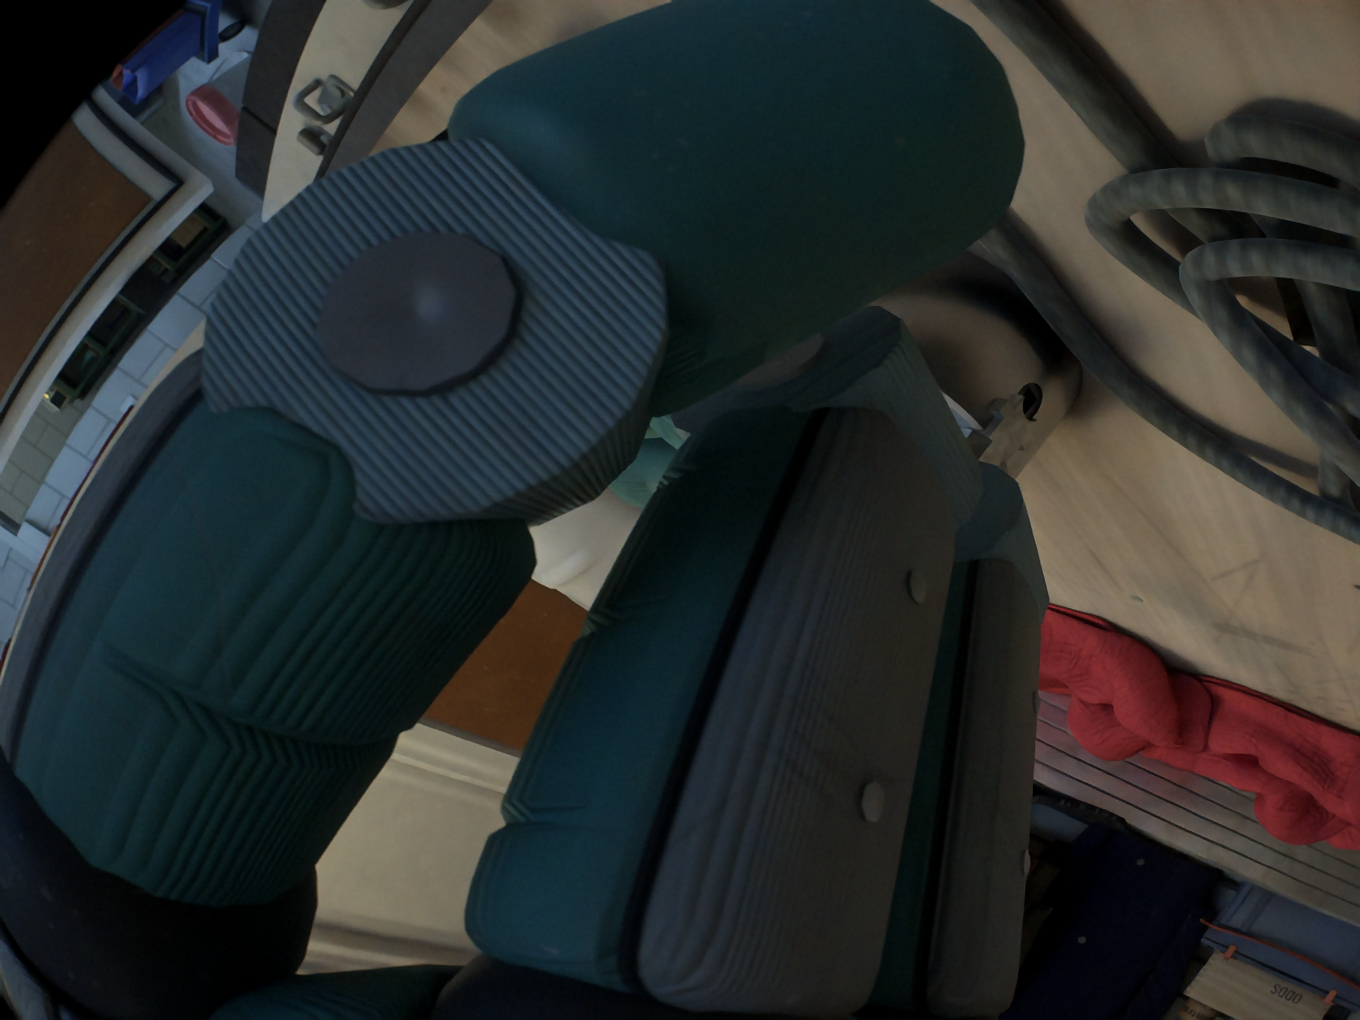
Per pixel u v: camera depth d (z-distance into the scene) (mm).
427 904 1201
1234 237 156
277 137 414
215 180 2415
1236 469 250
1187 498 315
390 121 291
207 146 1927
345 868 1077
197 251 3353
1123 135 140
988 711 51
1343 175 122
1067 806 909
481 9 179
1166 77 126
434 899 1214
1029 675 58
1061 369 247
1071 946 1889
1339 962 1400
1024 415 238
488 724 1223
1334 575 311
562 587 1074
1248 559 341
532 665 1247
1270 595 367
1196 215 154
